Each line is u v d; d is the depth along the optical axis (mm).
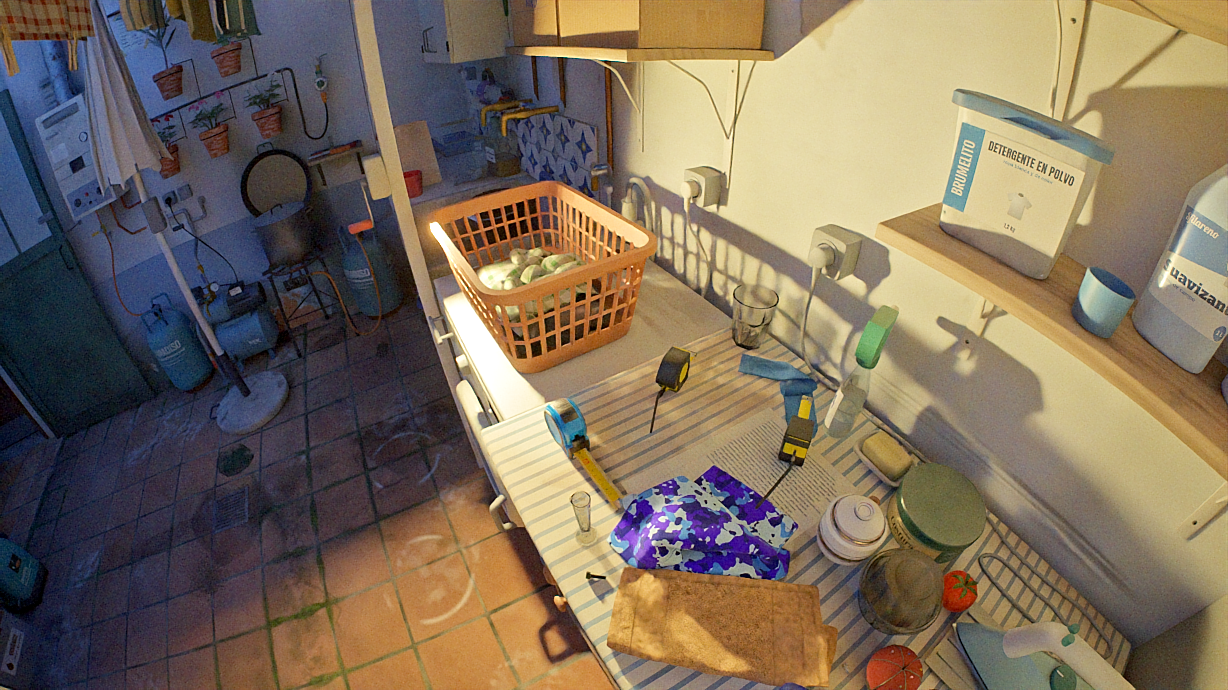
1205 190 176
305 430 1851
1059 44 271
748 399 784
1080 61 291
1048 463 480
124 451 1640
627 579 533
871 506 497
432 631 1210
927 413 664
